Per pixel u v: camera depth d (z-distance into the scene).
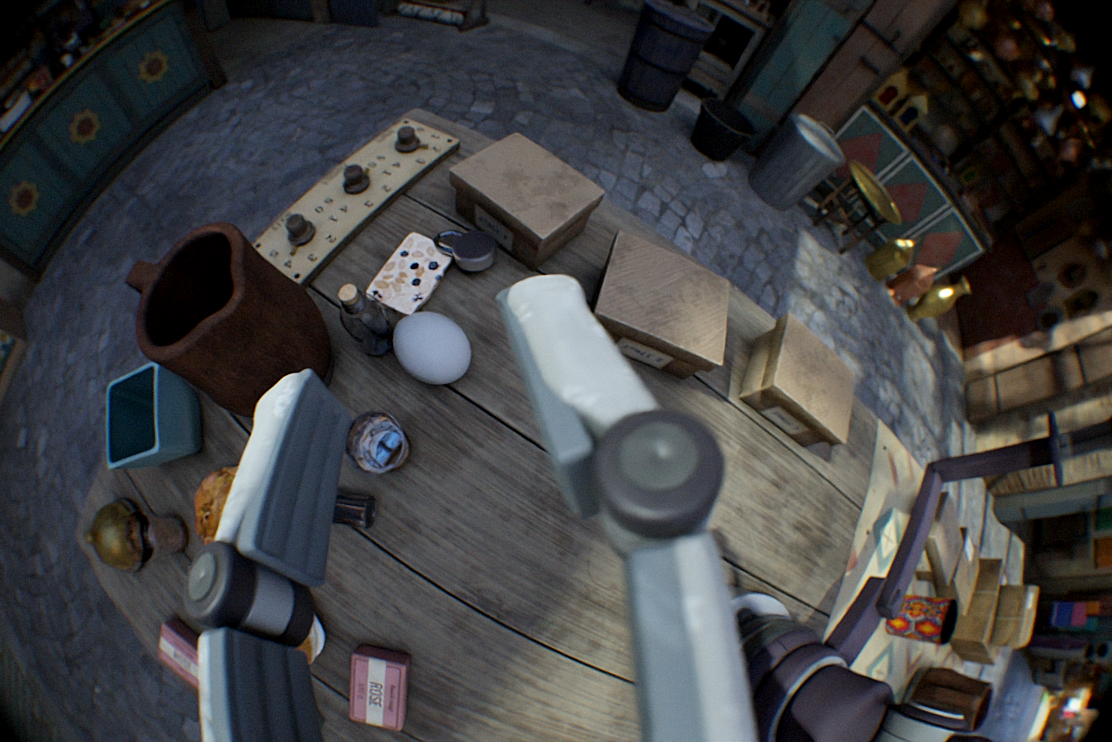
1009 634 0.224
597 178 1.520
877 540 0.389
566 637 0.298
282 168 1.262
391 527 0.301
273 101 1.390
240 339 0.178
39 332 0.733
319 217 0.357
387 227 0.385
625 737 0.269
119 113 0.814
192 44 0.948
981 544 1.486
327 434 0.057
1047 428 1.038
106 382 0.838
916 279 1.603
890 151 1.359
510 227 0.352
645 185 1.568
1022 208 1.307
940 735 0.059
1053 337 1.003
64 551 0.568
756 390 0.371
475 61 1.708
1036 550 1.733
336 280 0.356
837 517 0.386
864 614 0.223
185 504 0.256
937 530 0.339
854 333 1.604
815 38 1.019
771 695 0.176
